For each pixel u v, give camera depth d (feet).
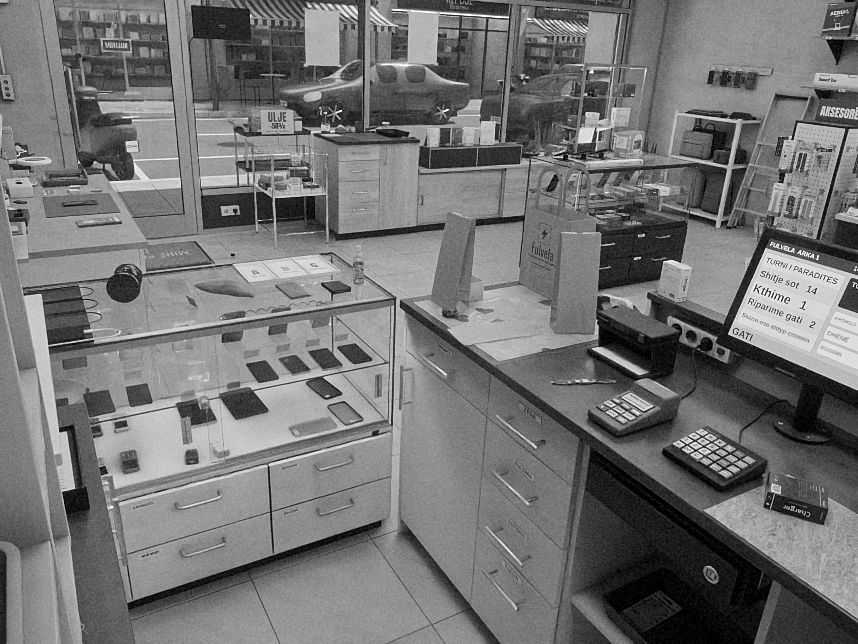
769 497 4.122
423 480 7.574
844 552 3.816
